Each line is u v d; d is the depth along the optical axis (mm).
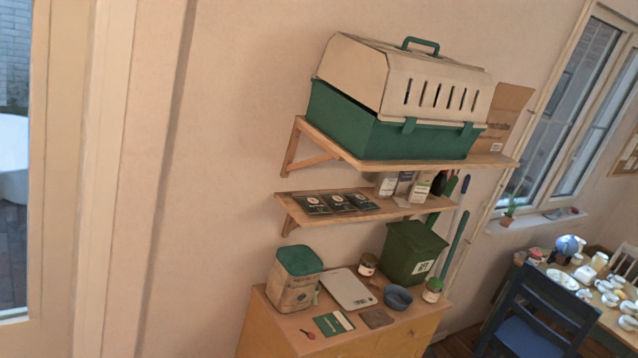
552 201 3016
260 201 1484
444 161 1388
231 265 1556
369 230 1917
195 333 1624
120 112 985
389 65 1085
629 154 3308
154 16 926
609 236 3882
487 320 2878
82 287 1148
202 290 1537
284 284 1509
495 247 2770
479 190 2290
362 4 1324
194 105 1184
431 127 1237
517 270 2700
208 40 1119
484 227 2539
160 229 1317
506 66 1888
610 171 3253
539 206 2954
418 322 1815
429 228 1963
